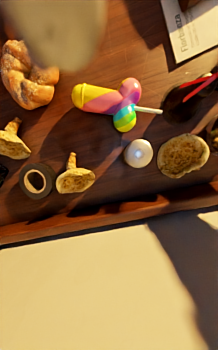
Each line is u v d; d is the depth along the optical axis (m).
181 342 0.059
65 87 0.175
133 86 0.137
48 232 0.169
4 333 0.081
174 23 0.148
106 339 0.066
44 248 0.165
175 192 0.174
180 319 0.066
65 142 0.189
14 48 0.146
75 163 0.194
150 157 0.124
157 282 0.087
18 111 0.188
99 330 0.070
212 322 0.062
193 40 0.149
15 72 0.156
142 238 0.136
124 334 0.066
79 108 0.161
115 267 0.108
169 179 0.185
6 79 0.158
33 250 0.167
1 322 0.088
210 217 0.141
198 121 0.167
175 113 0.159
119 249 0.128
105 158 0.188
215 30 0.146
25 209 0.218
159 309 0.073
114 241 0.143
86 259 0.126
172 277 0.088
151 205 0.153
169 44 0.154
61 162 0.196
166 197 0.165
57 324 0.078
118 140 0.181
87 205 0.205
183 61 0.156
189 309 0.069
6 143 0.175
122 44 0.159
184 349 0.057
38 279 0.117
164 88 0.164
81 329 0.073
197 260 0.096
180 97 0.143
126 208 0.163
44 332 0.076
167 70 0.160
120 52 0.161
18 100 0.162
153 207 0.149
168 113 0.165
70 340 0.069
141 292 0.084
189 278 0.085
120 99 0.143
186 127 0.170
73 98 0.151
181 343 0.058
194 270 0.089
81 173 0.156
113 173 0.191
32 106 0.170
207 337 0.058
